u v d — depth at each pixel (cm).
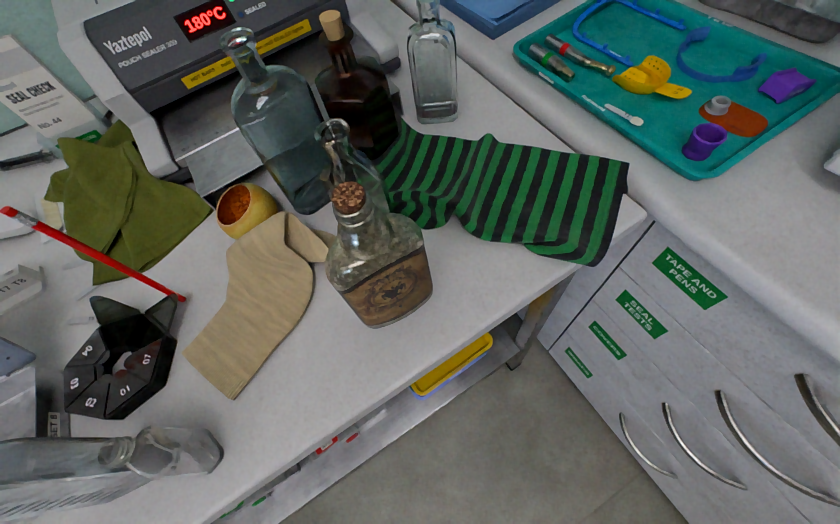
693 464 71.0
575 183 44.8
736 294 42.4
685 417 64.7
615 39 55.9
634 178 44.8
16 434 39.6
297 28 53.8
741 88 48.3
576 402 113.5
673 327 54.7
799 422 44.9
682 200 42.4
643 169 45.0
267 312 41.6
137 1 49.5
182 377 40.2
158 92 50.4
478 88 55.4
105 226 50.1
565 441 109.1
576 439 109.0
